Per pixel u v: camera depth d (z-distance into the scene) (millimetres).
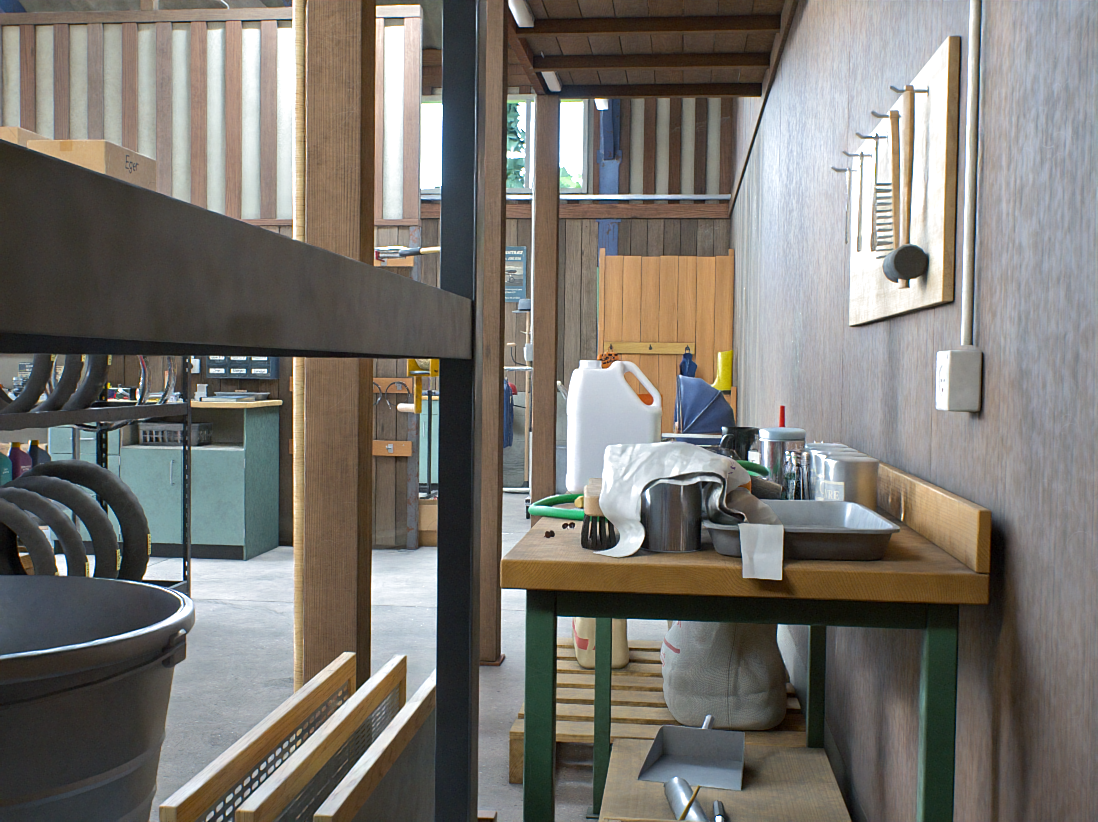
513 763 3294
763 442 2295
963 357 1689
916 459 2152
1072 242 1308
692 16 5260
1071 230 1312
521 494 10916
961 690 1781
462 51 937
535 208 6537
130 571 4490
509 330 11372
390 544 7491
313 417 2599
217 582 6292
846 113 3176
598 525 1973
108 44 7611
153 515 7014
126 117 7582
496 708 4027
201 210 398
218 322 414
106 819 736
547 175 6522
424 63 11327
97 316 329
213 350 965
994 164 1644
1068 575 1302
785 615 1604
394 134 7431
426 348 751
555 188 6520
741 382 8552
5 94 7697
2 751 674
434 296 773
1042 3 1435
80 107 7646
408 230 7409
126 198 344
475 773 945
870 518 1793
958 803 1787
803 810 2561
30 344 982
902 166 2011
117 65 7609
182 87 7568
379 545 7515
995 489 1609
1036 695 1410
